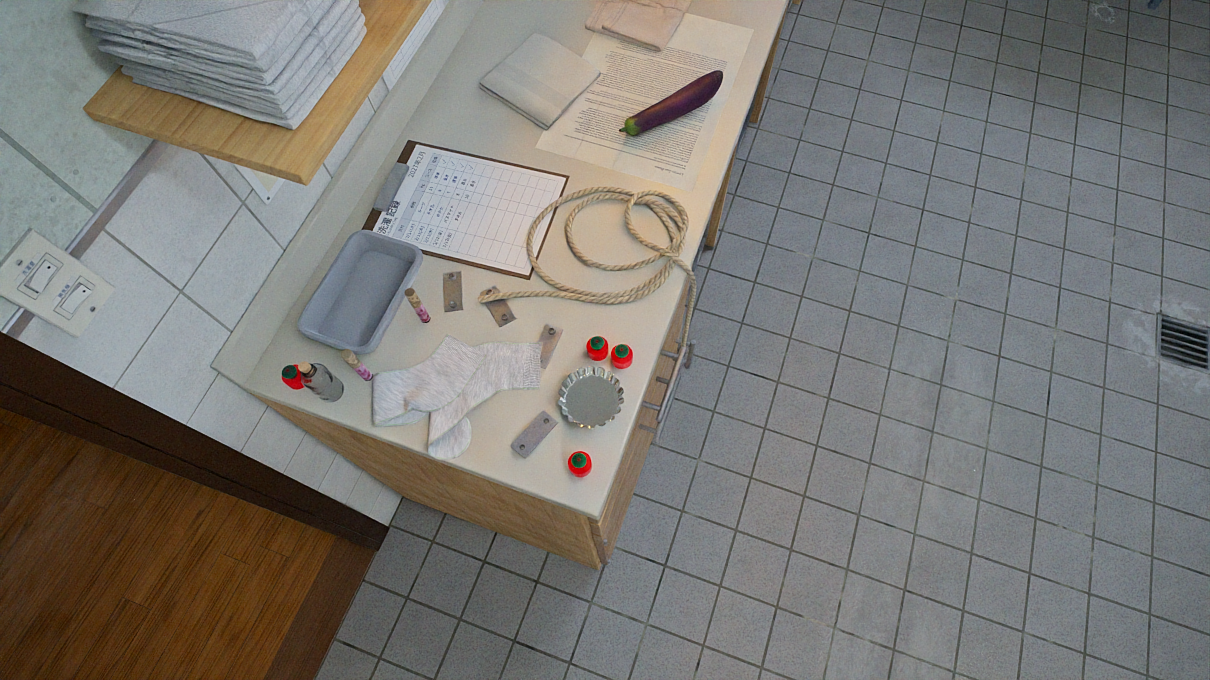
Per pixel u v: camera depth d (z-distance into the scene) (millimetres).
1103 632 1662
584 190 1154
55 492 1823
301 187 1034
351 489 1510
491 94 1251
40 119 642
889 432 1875
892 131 2311
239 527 1781
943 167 2247
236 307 980
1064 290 2054
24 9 600
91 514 1797
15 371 689
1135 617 1675
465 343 1049
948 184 2219
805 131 2314
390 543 1762
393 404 998
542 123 1220
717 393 1926
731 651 1651
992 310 2029
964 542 1753
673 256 1076
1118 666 1631
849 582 1715
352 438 1108
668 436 1875
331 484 1415
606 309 1071
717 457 1850
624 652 1652
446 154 1196
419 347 1047
